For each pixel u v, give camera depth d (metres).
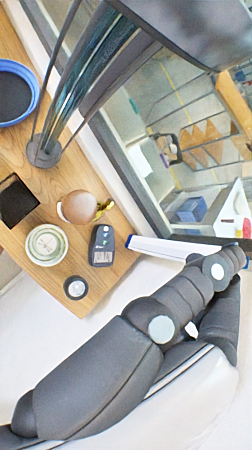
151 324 0.065
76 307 0.383
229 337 0.071
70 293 0.344
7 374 0.301
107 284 0.450
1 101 0.287
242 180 3.973
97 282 0.431
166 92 2.279
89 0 1.307
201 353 0.060
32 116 0.344
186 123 2.532
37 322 0.488
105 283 0.447
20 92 0.317
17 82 0.309
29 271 0.322
